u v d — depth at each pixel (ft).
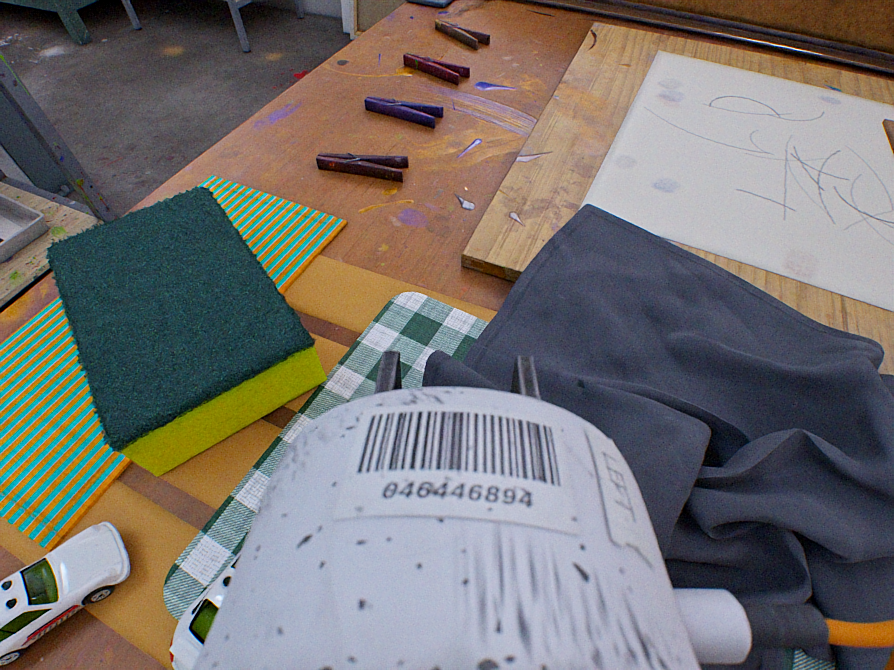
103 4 9.230
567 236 0.998
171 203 0.903
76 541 0.623
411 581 0.180
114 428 0.625
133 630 0.607
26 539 0.670
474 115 1.363
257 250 1.015
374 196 1.139
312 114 1.361
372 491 0.216
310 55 7.788
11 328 0.897
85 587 0.589
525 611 0.173
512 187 1.101
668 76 1.440
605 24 1.675
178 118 6.607
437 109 1.331
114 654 0.591
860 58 1.592
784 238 1.008
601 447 0.265
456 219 1.092
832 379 0.688
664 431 0.661
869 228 1.033
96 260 0.811
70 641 0.598
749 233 1.015
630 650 0.172
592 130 1.252
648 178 1.126
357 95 1.427
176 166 5.925
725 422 0.699
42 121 3.538
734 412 0.791
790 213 1.058
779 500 0.588
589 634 0.172
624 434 0.689
